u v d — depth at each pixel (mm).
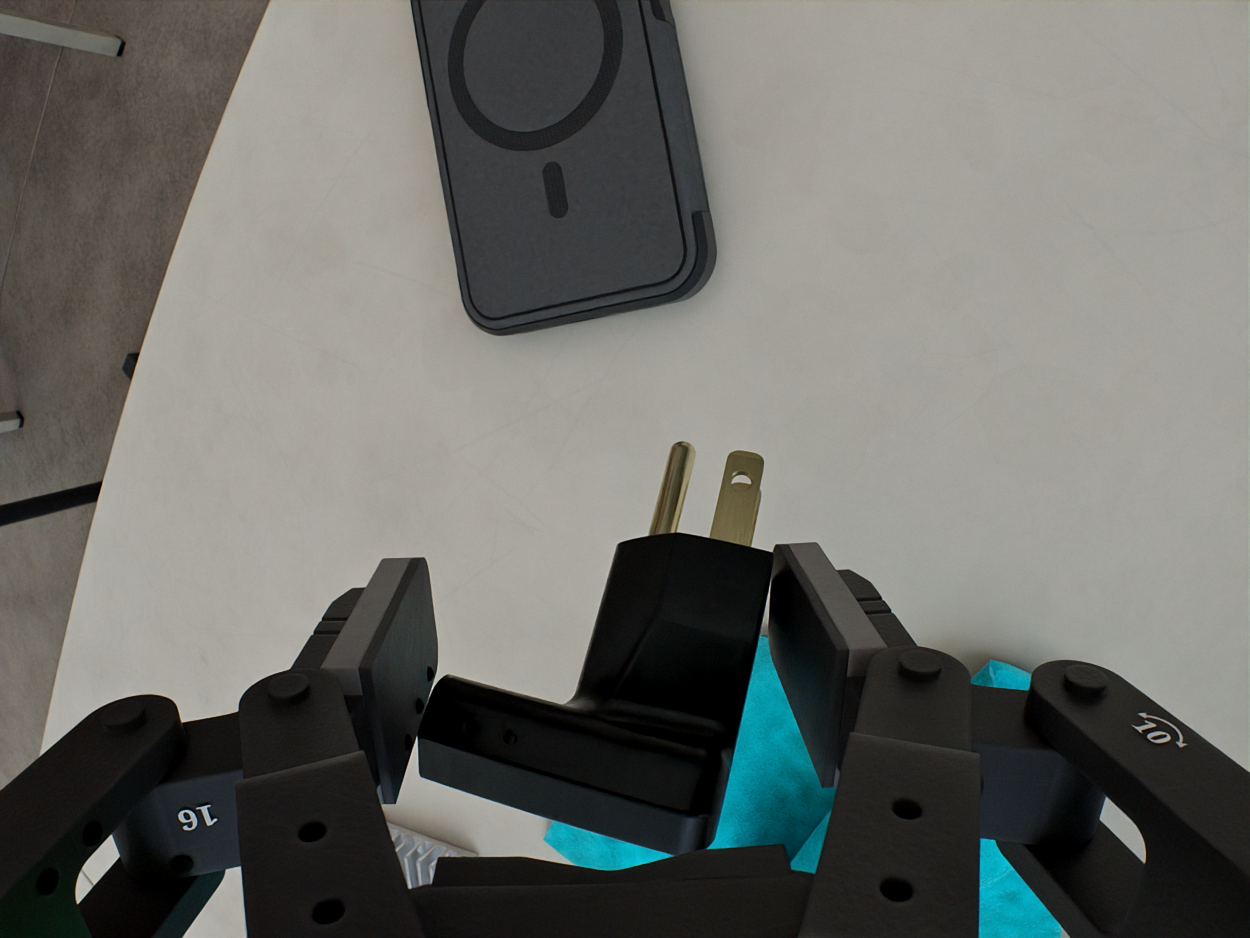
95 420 1606
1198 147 152
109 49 1334
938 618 199
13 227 1637
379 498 275
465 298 230
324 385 276
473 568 262
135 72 1356
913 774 64
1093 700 79
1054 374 176
